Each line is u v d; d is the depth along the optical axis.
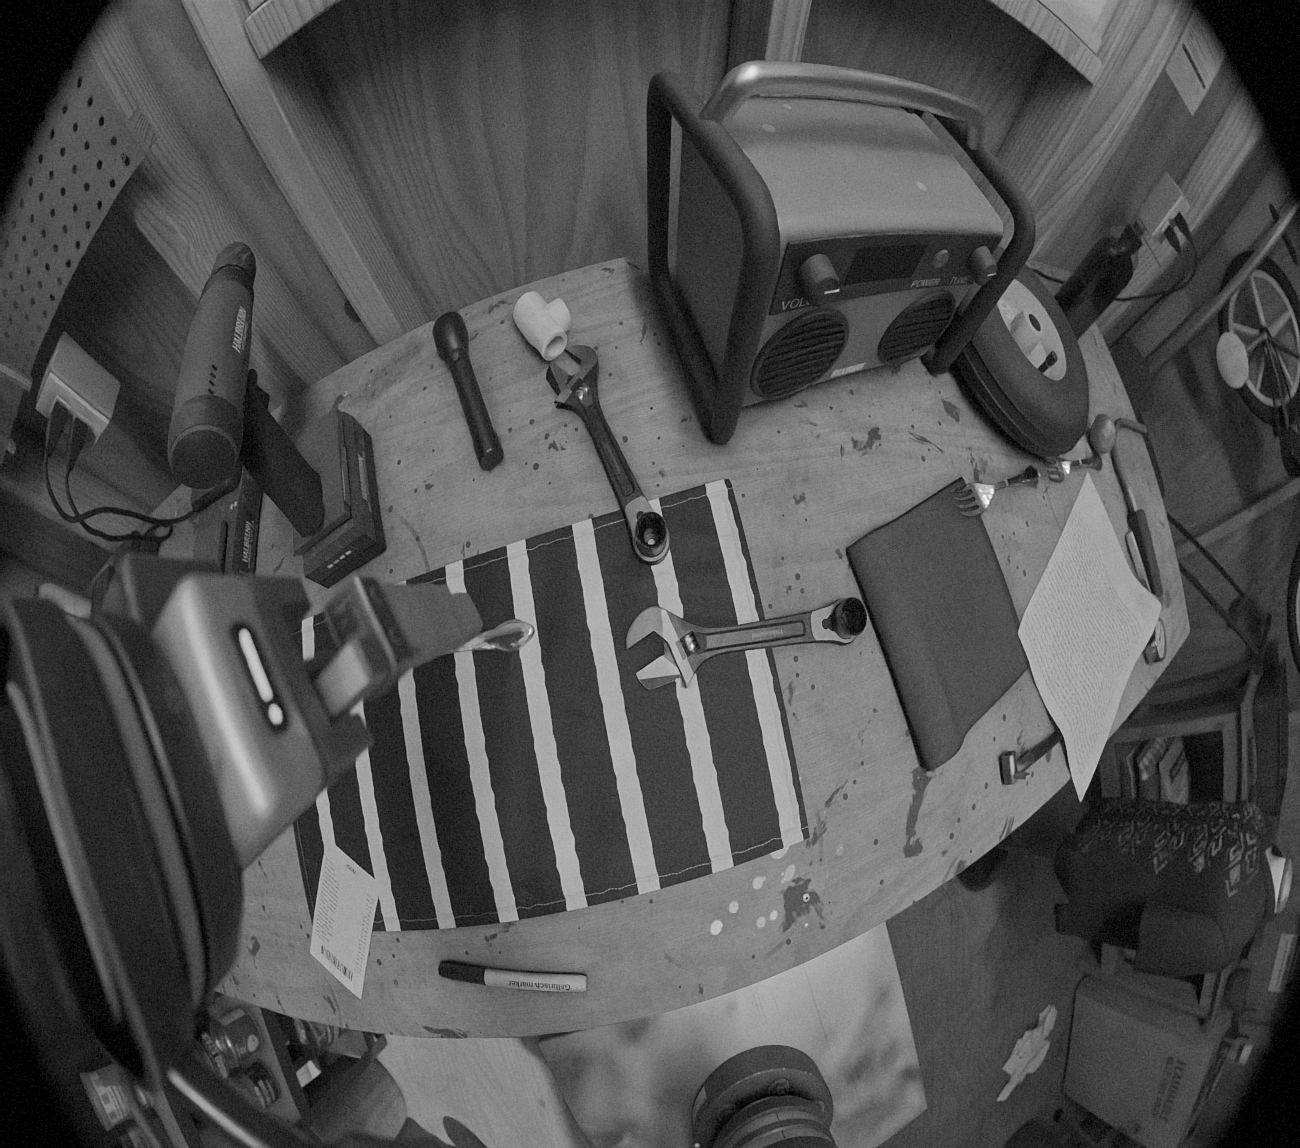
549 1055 0.398
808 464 0.383
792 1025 0.404
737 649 0.341
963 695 0.334
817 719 0.341
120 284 0.174
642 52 0.294
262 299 0.311
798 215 0.213
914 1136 0.897
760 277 0.213
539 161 0.378
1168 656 0.341
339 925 0.300
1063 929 0.618
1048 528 0.374
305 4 0.102
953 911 1.083
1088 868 0.570
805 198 0.217
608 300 0.418
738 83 0.178
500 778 0.331
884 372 0.405
